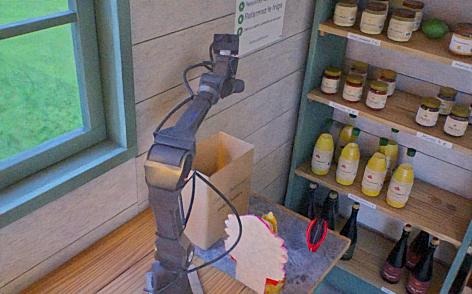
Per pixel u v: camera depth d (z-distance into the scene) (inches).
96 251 52.12
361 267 90.50
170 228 40.69
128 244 53.35
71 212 48.70
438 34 69.73
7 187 44.32
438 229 75.99
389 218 95.54
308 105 81.90
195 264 51.45
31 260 46.74
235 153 55.70
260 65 68.31
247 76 66.56
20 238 44.58
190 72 55.83
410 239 94.56
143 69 49.32
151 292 45.99
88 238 52.35
